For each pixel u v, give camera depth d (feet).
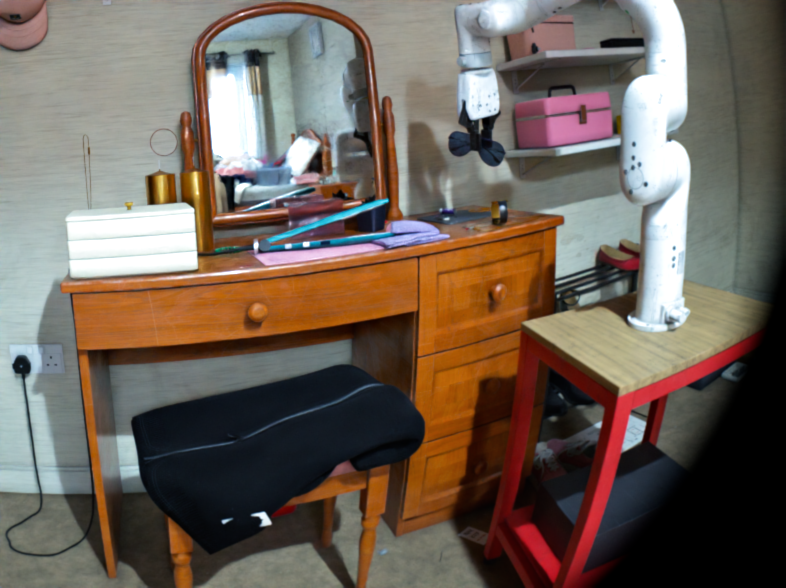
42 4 5.104
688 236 4.971
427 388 3.434
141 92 5.134
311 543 3.561
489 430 3.390
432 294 3.498
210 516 2.484
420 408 3.420
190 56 5.162
